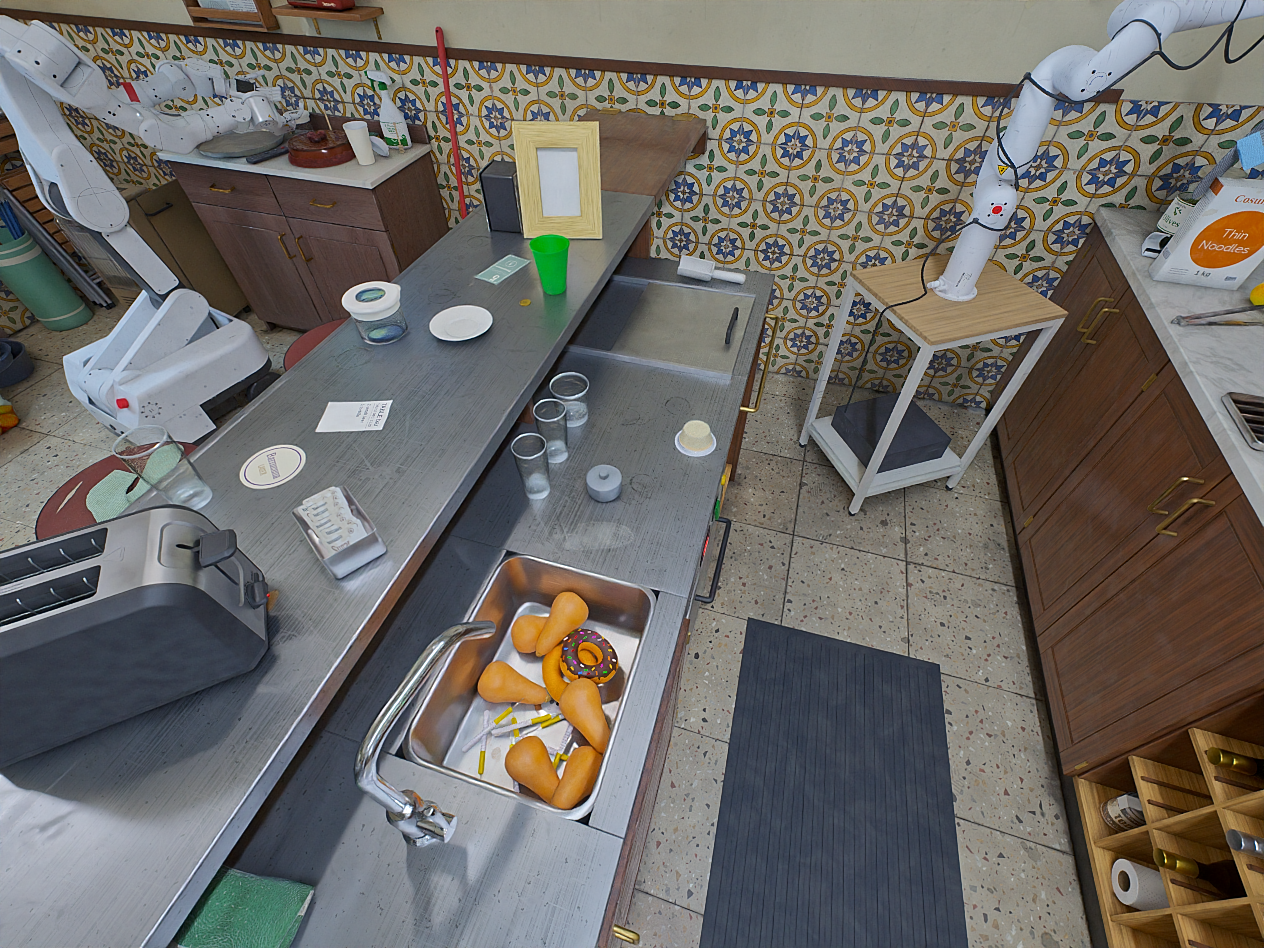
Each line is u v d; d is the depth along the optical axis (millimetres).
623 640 1050
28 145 1834
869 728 1649
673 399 1274
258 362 2441
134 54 2601
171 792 587
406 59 2254
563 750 908
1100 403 1685
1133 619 1360
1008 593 1947
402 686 566
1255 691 1049
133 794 586
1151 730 1236
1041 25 1666
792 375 2761
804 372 2729
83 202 1896
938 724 1656
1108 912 1285
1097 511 1584
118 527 591
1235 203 1430
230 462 902
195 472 888
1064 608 1631
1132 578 1390
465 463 897
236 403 2556
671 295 1552
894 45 1789
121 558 565
